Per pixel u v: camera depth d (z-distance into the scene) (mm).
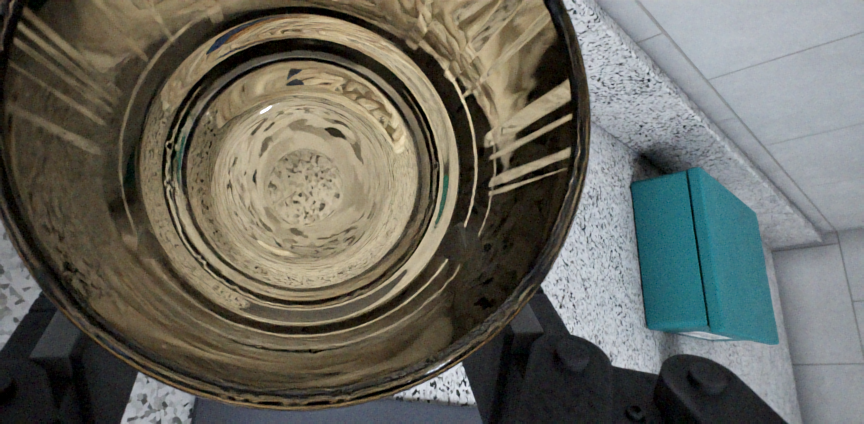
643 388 90
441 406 325
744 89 543
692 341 660
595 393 82
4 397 73
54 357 81
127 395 103
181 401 223
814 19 439
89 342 85
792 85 535
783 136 643
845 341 988
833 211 913
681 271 557
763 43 470
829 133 635
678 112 548
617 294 535
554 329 102
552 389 82
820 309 1021
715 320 528
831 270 1023
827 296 1018
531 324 96
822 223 979
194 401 226
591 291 497
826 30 452
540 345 90
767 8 427
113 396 96
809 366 1013
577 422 77
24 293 192
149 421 213
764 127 621
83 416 87
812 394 1001
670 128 582
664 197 584
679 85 536
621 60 462
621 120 565
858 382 964
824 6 424
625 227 581
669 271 564
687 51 482
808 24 445
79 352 82
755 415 80
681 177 577
